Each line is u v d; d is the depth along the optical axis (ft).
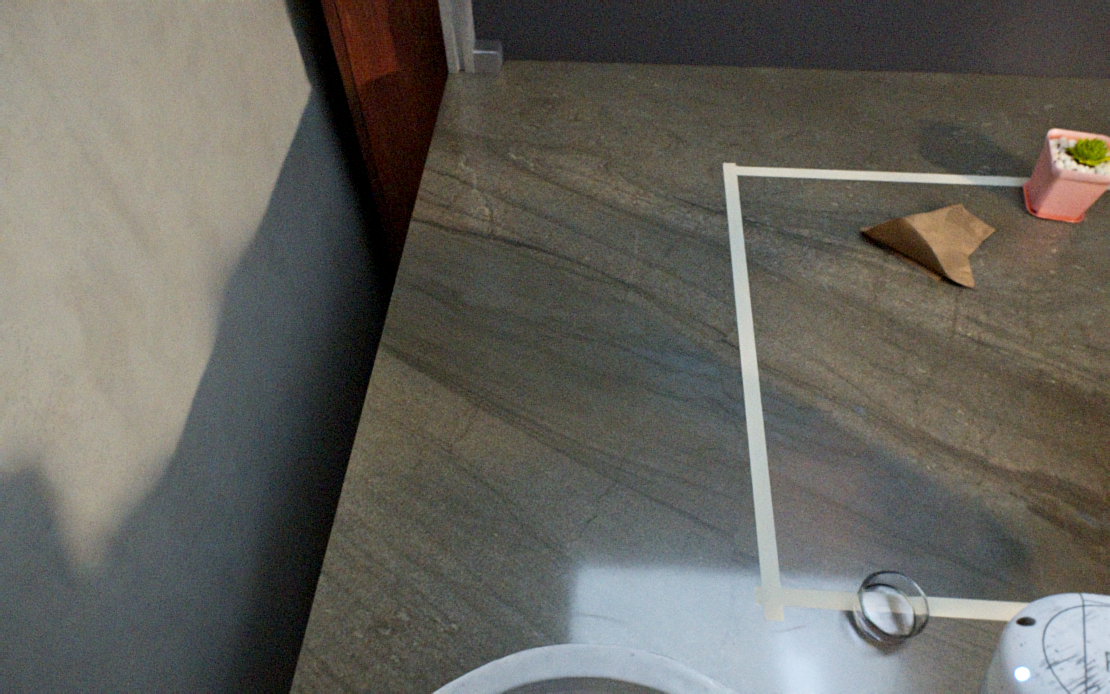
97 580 2.613
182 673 3.184
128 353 2.772
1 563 2.177
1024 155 3.561
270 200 4.008
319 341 4.786
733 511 2.511
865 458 2.625
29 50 2.258
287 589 4.319
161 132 2.968
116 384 2.704
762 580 2.374
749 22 3.787
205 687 3.383
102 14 2.596
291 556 4.372
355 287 5.527
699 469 2.602
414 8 3.957
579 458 2.628
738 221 3.307
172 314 3.066
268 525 4.042
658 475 2.589
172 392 3.074
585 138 3.642
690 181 3.461
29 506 2.285
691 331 2.953
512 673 1.440
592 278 3.116
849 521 2.489
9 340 2.196
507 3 3.779
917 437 2.674
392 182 4.885
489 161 3.545
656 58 3.971
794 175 3.482
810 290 3.075
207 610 3.391
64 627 2.448
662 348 2.905
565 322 2.981
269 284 4.010
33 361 2.293
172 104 3.044
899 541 2.449
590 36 3.894
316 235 4.705
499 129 3.683
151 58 2.892
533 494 2.549
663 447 2.653
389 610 2.323
